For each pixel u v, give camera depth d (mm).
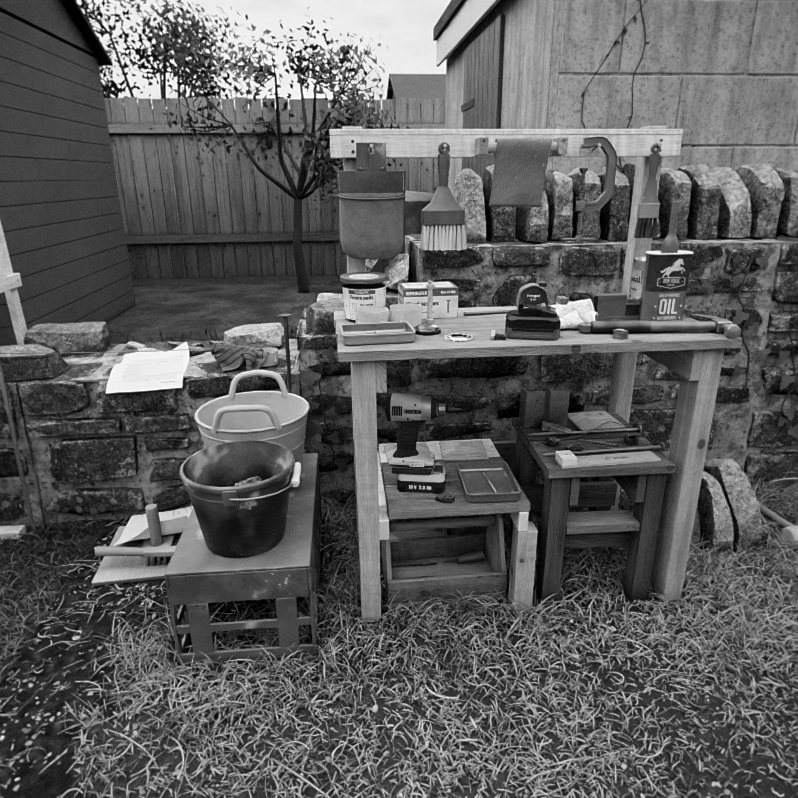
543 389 1931
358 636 1412
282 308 5018
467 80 3337
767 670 1305
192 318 4688
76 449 1825
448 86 4016
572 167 2150
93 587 1614
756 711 1217
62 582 1632
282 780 1094
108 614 1480
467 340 1296
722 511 1703
